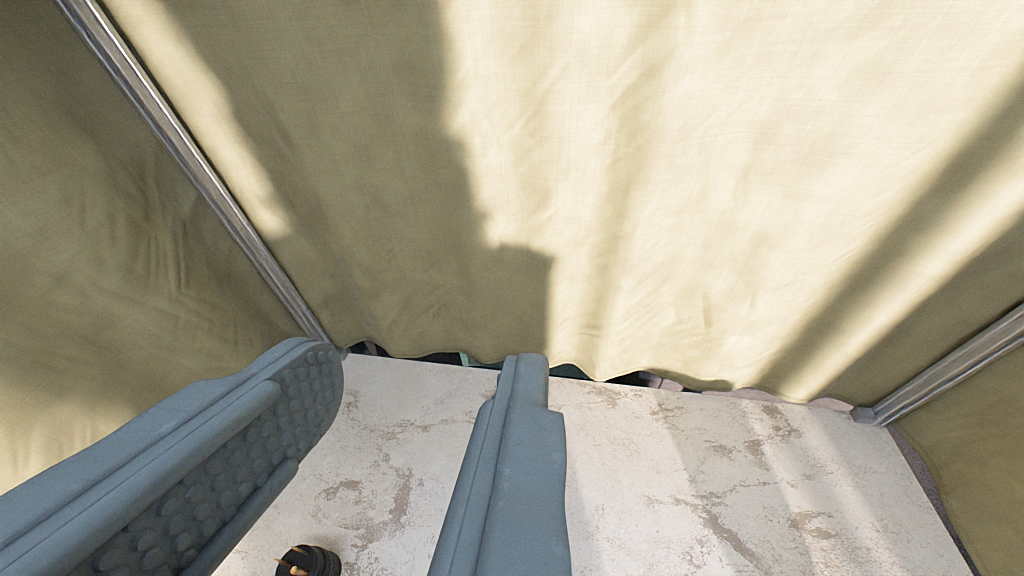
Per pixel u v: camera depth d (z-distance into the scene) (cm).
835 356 46.7
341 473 52.4
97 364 35.4
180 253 41.8
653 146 31.9
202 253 45.1
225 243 48.3
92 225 33.6
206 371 46.0
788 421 53.1
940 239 33.9
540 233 42.1
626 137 32.8
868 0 24.0
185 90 36.5
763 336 46.6
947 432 45.2
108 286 35.4
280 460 8.3
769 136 31.2
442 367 64.1
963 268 35.2
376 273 50.8
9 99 28.4
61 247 32.0
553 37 28.2
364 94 34.3
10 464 29.2
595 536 44.8
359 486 50.9
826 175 31.4
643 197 35.4
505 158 36.9
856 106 27.7
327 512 48.8
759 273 39.9
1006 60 24.4
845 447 50.0
